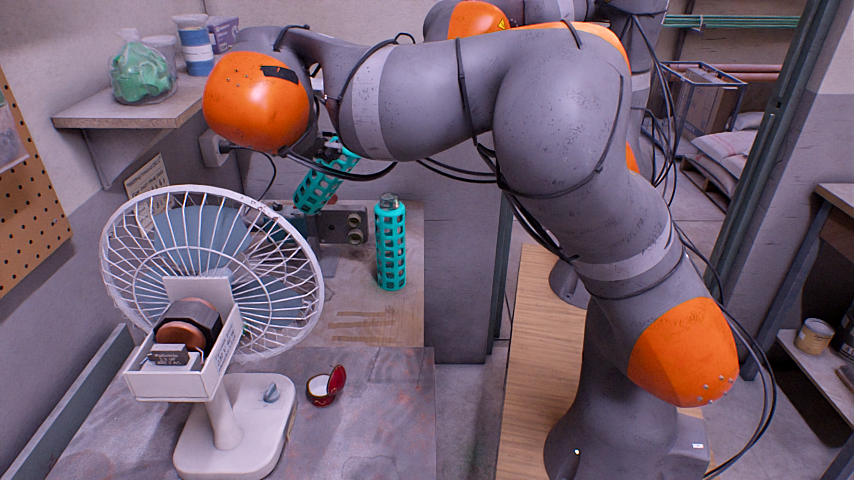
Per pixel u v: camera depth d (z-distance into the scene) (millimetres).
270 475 755
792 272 1775
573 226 520
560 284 1394
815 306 1947
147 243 1084
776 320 1864
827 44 1464
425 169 1623
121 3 987
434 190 1664
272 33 638
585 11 999
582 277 654
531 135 453
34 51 767
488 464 1715
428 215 1715
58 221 786
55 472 756
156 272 650
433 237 1763
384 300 1201
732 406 1932
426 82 534
